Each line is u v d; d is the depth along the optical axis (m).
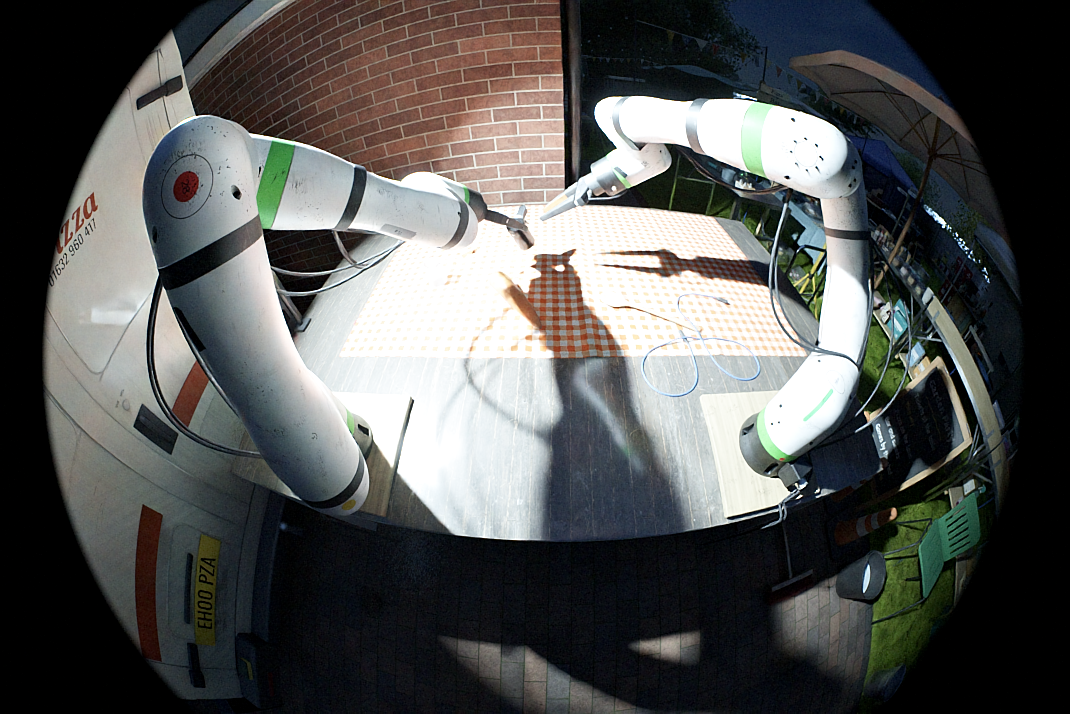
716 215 3.100
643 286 0.888
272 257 1.607
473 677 0.812
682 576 1.058
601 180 0.651
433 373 0.725
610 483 0.543
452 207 0.476
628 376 0.691
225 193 0.108
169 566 0.295
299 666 0.670
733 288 0.880
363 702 0.626
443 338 0.793
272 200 0.234
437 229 0.470
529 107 1.058
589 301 0.845
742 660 0.698
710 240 1.074
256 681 0.316
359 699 0.633
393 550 1.197
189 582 0.348
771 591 0.858
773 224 3.132
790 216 2.027
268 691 0.327
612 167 0.619
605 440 0.599
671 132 0.399
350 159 1.183
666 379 0.680
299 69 0.685
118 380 0.273
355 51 0.711
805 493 0.448
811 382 0.359
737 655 0.726
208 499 0.607
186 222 0.088
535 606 1.042
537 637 0.947
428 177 0.529
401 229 0.429
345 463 0.319
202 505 0.567
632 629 0.933
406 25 0.663
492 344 0.771
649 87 11.384
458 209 0.488
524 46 0.813
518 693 0.761
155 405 0.438
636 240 1.059
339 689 0.645
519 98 1.022
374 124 1.054
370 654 0.830
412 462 0.585
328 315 0.901
